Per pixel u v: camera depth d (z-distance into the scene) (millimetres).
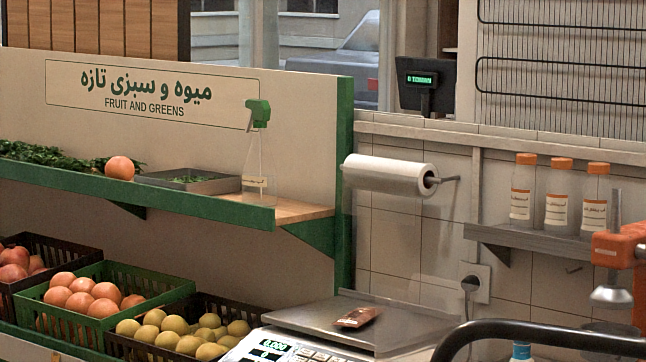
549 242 2653
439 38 7736
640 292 2436
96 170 3726
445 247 3009
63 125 3916
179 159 3580
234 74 3402
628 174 2673
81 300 3267
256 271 3422
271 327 2937
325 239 3178
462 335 1910
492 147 2870
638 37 2707
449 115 7772
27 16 4071
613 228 2326
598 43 2771
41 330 3364
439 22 7723
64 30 3951
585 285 2769
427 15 8133
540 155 2811
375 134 3115
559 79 2844
